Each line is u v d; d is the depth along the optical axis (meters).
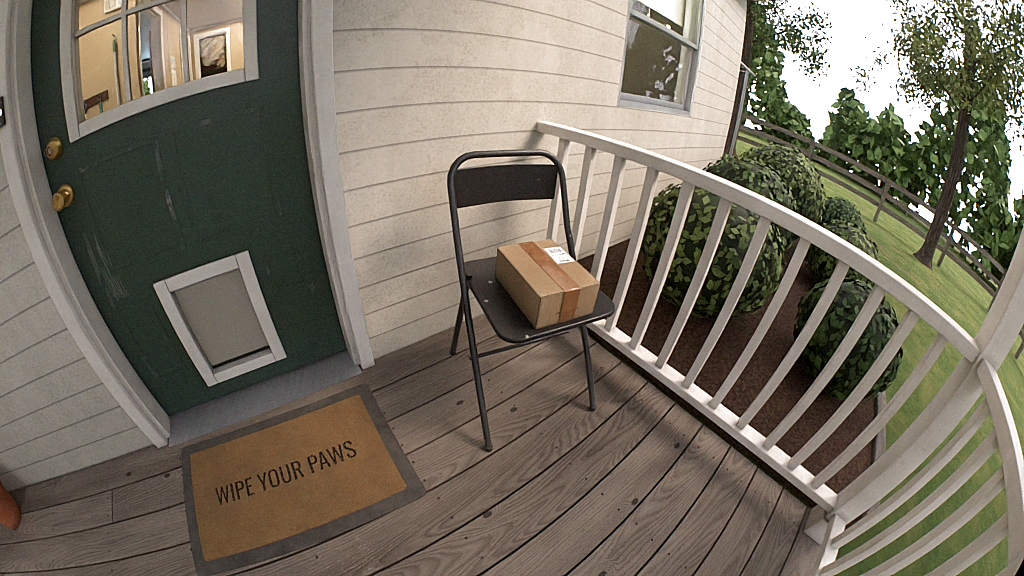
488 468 0.978
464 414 1.147
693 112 2.002
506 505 0.876
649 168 0.959
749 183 1.614
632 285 1.705
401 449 1.008
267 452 0.912
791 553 0.590
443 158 1.100
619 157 1.035
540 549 0.762
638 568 0.687
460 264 0.989
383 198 1.041
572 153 1.461
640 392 1.238
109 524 0.480
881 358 0.470
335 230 0.960
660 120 1.780
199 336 0.926
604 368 1.346
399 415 1.126
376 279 1.168
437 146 1.065
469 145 1.134
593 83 1.326
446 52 0.911
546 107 1.246
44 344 0.426
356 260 1.085
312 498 0.816
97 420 0.617
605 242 1.201
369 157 0.946
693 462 0.962
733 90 2.327
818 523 0.588
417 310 1.354
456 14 0.857
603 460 1.000
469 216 1.288
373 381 1.236
